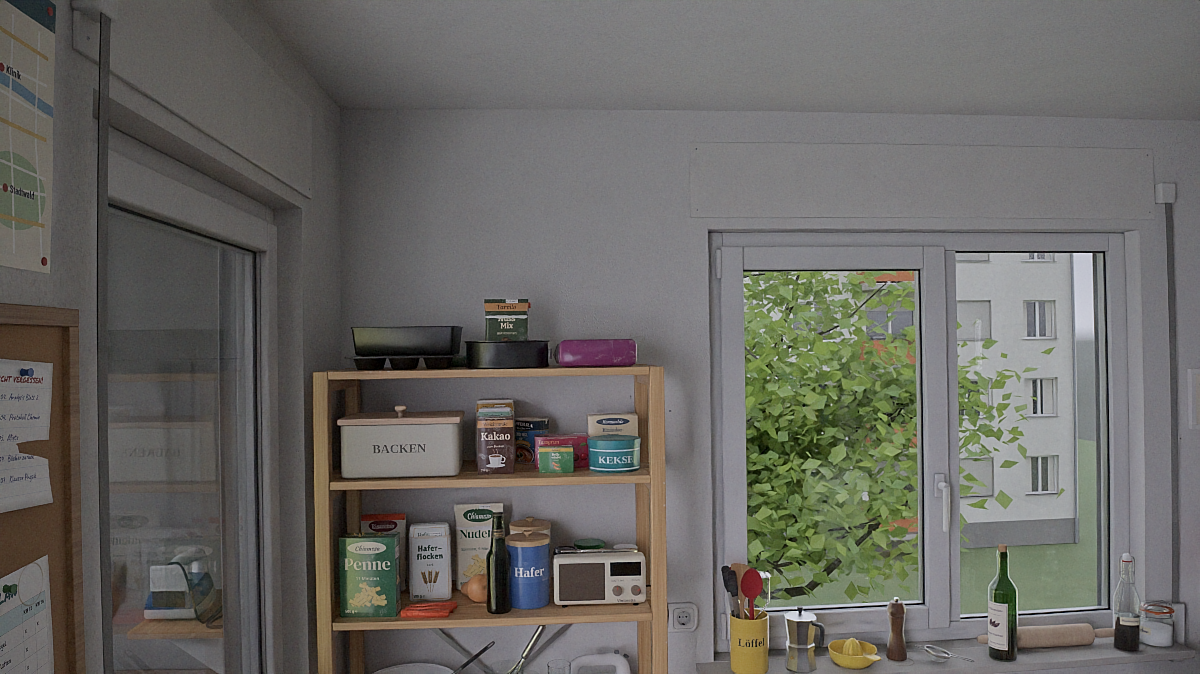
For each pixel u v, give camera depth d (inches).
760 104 88.79
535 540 77.26
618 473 76.94
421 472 75.27
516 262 89.18
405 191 88.46
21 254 32.83
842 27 66.90
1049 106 89.70
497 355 75.80
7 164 31.81
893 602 89.62
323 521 73.42
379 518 83.60
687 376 90.30
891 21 65.61
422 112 88.73
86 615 37.21
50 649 33.48
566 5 62.05
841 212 91.54
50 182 34.83
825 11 63.60
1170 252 93.41
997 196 92.91
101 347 36.91
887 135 92.41
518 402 88.94
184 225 53.74
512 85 81.20
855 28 67.12
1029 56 73.67
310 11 62.06
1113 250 96.74
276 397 71.00
